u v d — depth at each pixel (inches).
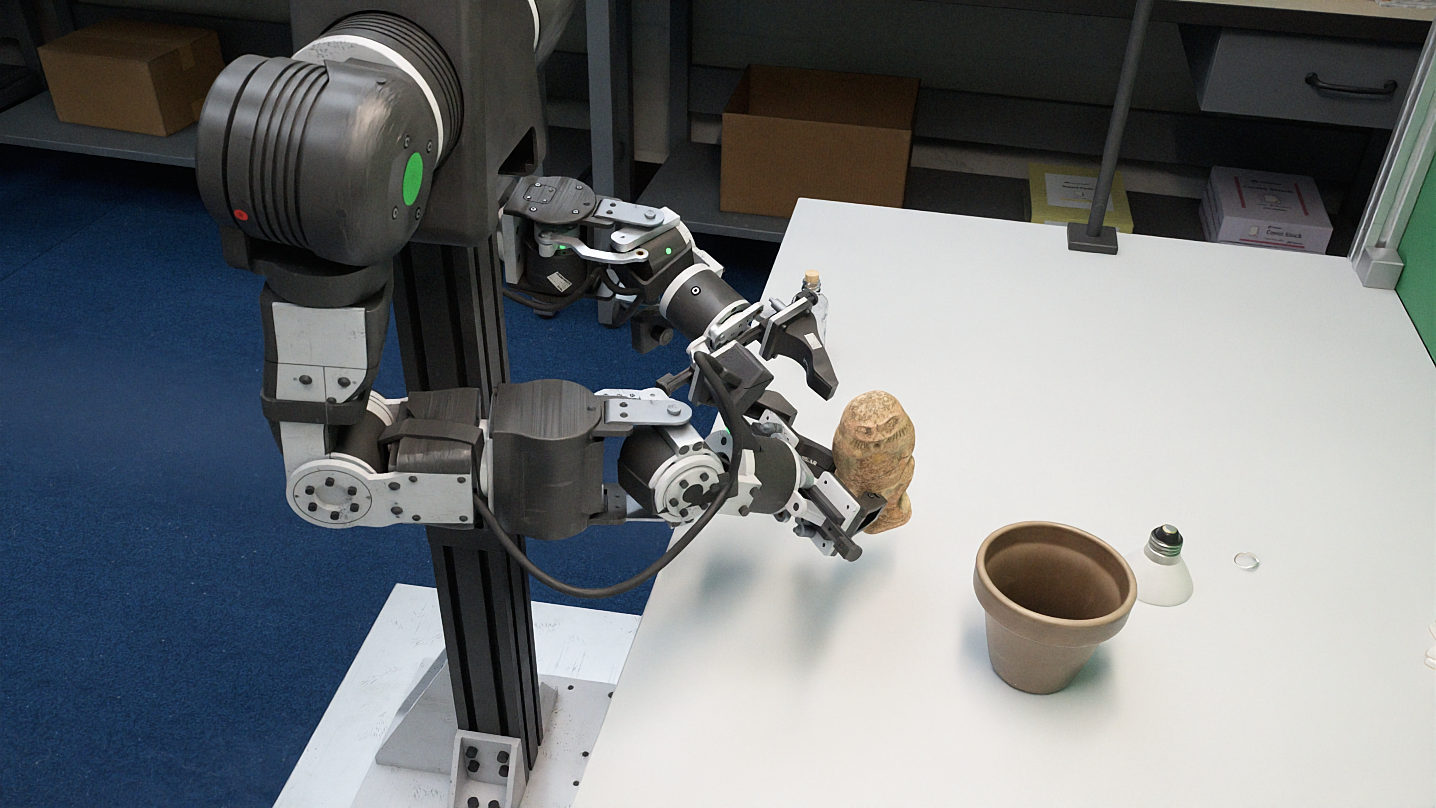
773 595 38.41
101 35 122.61
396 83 24.19
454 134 27.80
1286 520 41.95
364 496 29.52
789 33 118.16
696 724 34.01
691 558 39.81
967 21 113.31
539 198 38.55
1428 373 50.08
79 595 78.83
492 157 29.11
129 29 124.46
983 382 48.96
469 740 42.78
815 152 103.47
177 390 98.85
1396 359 50.96
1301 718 34.55
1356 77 80.40
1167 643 36.94
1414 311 53.60
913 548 40.41
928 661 36.16
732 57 120.96
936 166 122.03
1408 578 39.57
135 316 108.60
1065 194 105.89
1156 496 42.95
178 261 117.44
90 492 87.69
